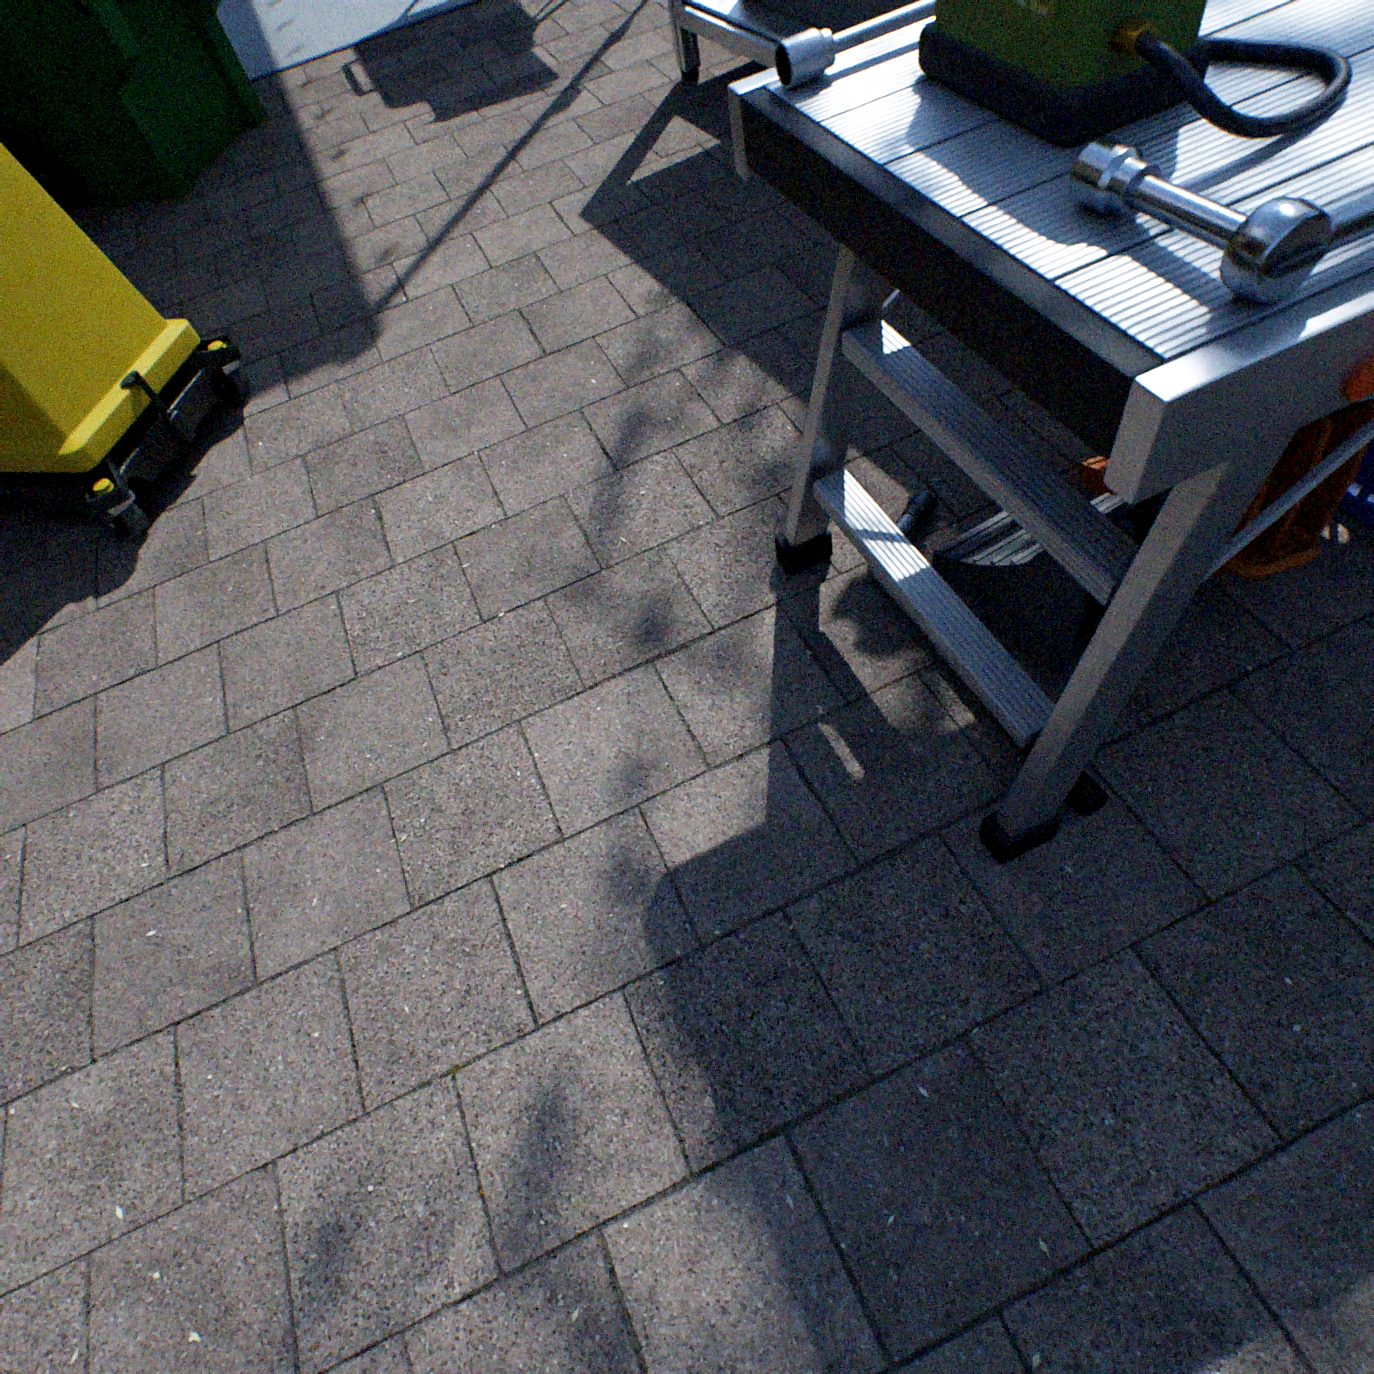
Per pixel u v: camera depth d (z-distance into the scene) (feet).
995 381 3.753
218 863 2.990
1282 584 2.917
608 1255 2.134
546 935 2.636
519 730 3.100
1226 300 1.296
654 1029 2.424
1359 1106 2.050
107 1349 2.196
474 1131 2.348
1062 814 2.584
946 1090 2.215
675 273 4.701
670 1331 2.023
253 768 3.205
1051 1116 2.143
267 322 5.149
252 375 4.827
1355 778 2.499
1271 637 2.809
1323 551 2.965
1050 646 2.811
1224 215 1.271
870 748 2.822
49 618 3.904
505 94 6.584
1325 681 2.688
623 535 3.591
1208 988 2.249
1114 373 1.264
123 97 5.959
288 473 4.235
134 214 6.452
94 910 2.963
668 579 3.403
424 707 3.238
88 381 3.882
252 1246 2.277
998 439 2.154
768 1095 2.278
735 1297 2.040
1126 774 2.622
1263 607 2.879
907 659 2.996
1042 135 1.665
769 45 5.131
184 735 3.359
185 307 5.441
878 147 1.747
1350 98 1.558
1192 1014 2.221
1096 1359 1.869
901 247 1.643
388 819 2.977
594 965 2.557
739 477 3.675
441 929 2.707
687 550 3.478
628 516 3.652
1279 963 2.255
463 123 6.398
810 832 2.685
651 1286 2.080
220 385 4.580
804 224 4.771
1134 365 1.251
